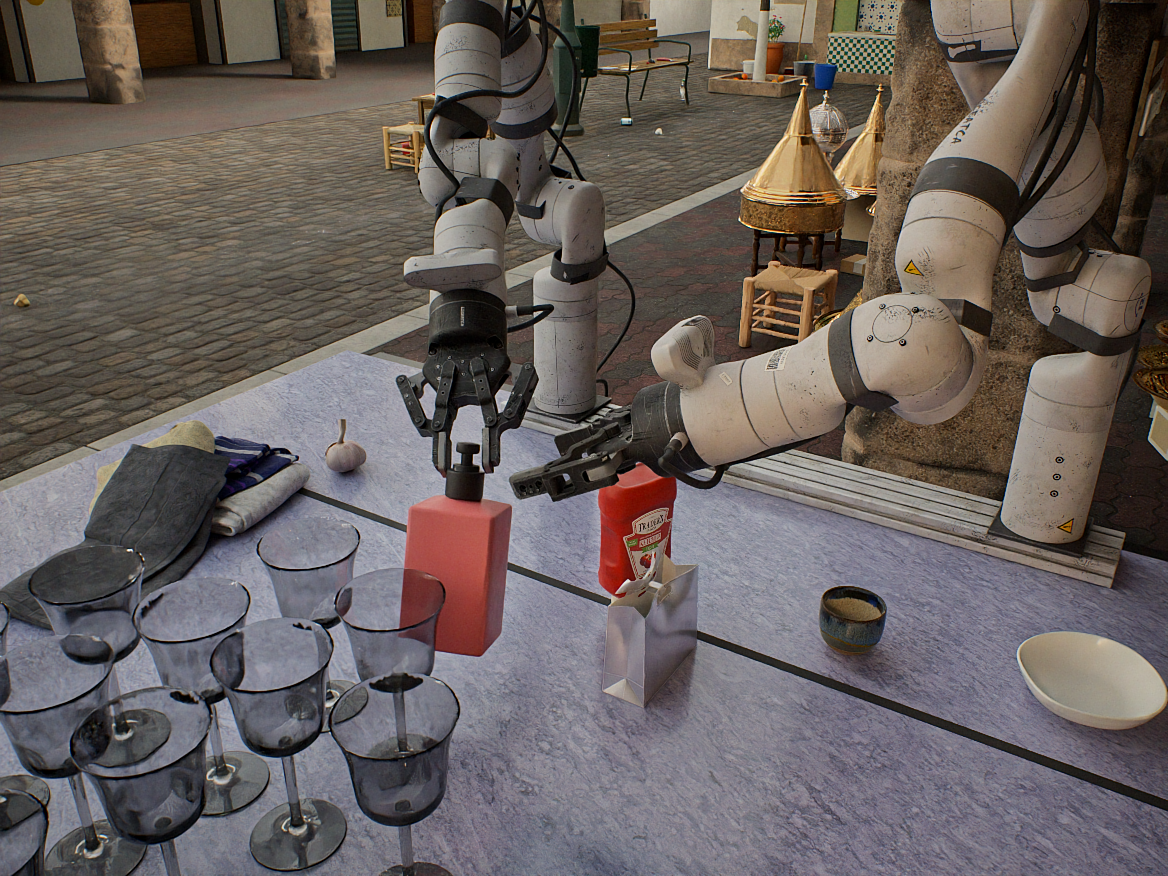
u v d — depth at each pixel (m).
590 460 0.778
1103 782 0.892
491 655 1.044
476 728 0.946
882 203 2.317
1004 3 0.763
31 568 1.181
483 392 0.939
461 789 0.876
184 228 5.966
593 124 9.862
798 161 4.864
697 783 0.886
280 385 1.690
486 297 0.969
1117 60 1.974
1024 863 0.811
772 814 0.855
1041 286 1.084
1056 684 0.998
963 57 0.813
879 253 2.363
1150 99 1.989
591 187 1.389
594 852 0.816
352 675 1.013
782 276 4.227
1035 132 0.744
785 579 1.179
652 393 0.798
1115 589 1.168
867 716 0.967
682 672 1.023
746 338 4.224
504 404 1.555
